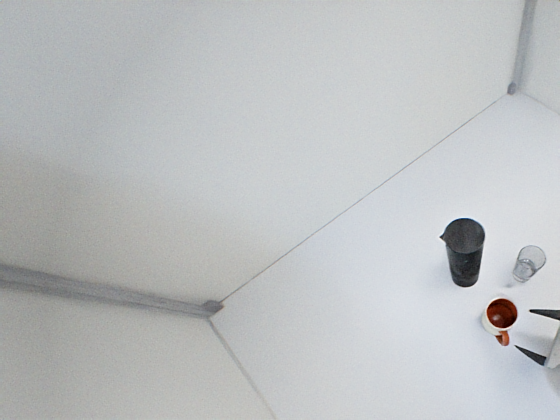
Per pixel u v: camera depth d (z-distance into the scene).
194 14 0.298
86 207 0.340
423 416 0.504
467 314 0.576
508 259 0.624
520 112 0.805
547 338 0.556
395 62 0.505
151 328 0.443
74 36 0.256
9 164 0.278
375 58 0.473
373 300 0.590
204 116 0.362
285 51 0.377
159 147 0.351
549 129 0.778
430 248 0.636
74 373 0.310
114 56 0.279
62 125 0.285
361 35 0.433
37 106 0.267
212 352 0.510
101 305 0.405
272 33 0.355
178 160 0.374
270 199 0.512
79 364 0.321
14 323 0.302
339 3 0.384
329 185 0.589
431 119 0.677
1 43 0.234
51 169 0.300
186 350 0.465
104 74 0.282
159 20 0.284
